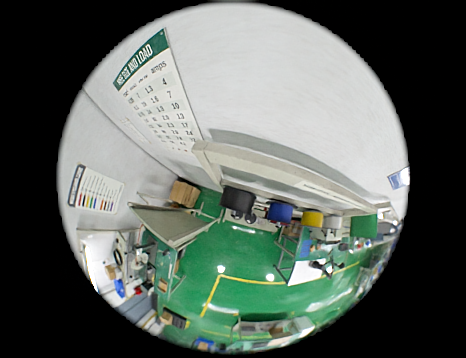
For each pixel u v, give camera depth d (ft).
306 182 0.615
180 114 0.795
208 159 0.830
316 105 0.347
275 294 3.029
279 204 1.364
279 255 4.473
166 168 4.234
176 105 0.674
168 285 1.844
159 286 1.633
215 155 0.720
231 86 0.461
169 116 0.837
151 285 1.530
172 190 4.595
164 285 1.731
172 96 0.564
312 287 2.572
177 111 0.754
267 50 0.170
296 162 1.000
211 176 1.295
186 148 1.561
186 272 3.994
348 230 1.251
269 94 0.443
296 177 0.614
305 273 2.207
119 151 1.536
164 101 0.616
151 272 1.953
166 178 4.411
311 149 0.714
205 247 4.874
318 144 0.616
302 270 2.326
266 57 0.213
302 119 0.504
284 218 1.233
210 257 4.604
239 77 0.383
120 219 1.724
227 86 0.466
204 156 0.763
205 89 0.509
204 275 4.006
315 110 0.382
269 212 1.477
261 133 0.820
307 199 2.085
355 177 0.589
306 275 2.137
